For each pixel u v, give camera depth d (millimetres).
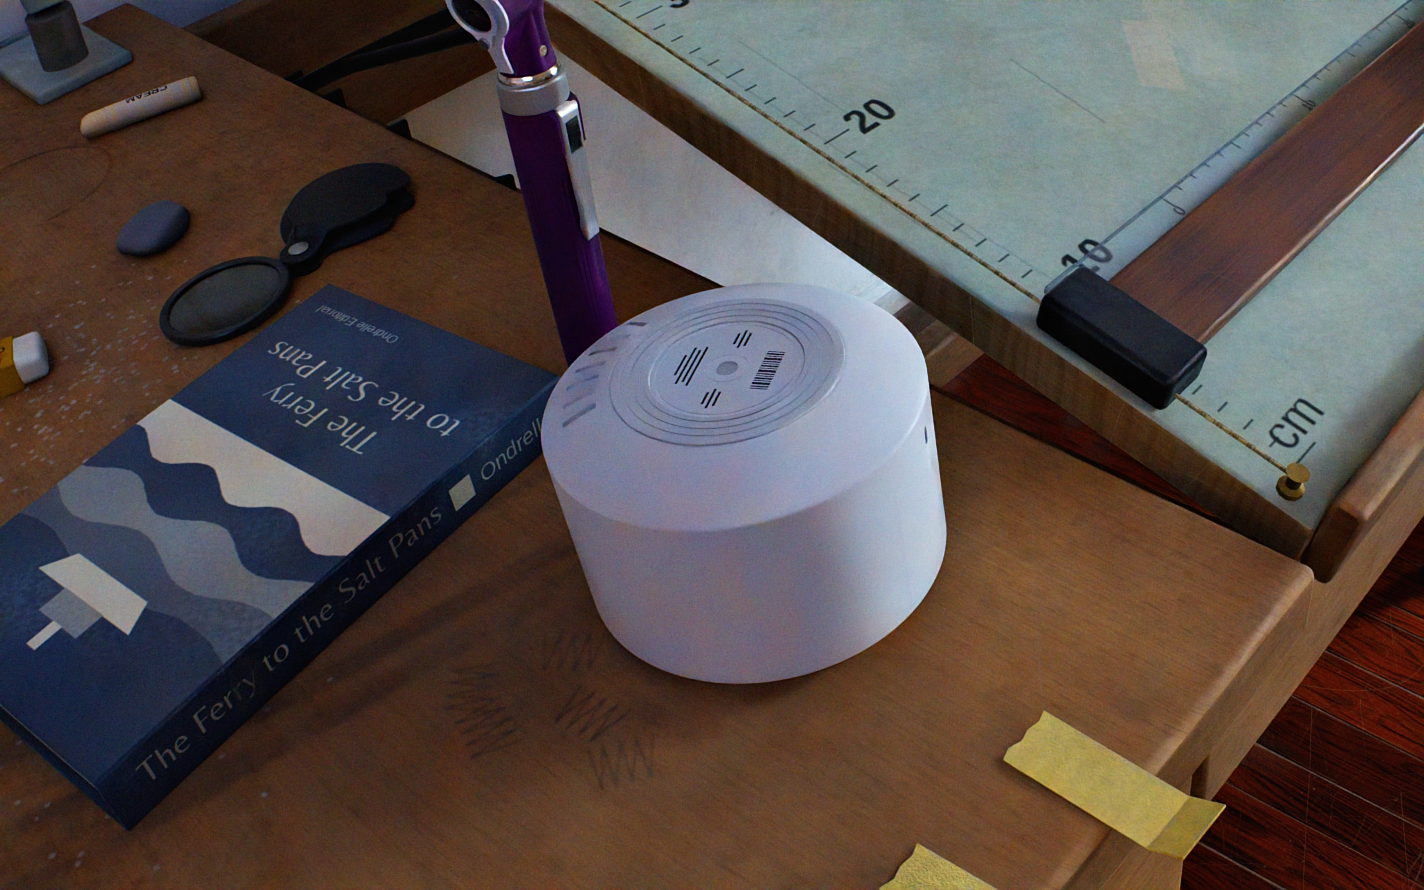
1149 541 427
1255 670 403
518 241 560
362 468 421
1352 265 524
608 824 349
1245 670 395
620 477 355
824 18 561
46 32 681
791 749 368
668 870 338
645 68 520
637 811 352
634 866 339
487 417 439
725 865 340
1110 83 569
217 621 370
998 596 411
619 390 376
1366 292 515
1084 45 584
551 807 352
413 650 393
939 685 385
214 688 356
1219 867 1191
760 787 359
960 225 494
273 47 844
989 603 408
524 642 396
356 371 458
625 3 543
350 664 388
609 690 383
